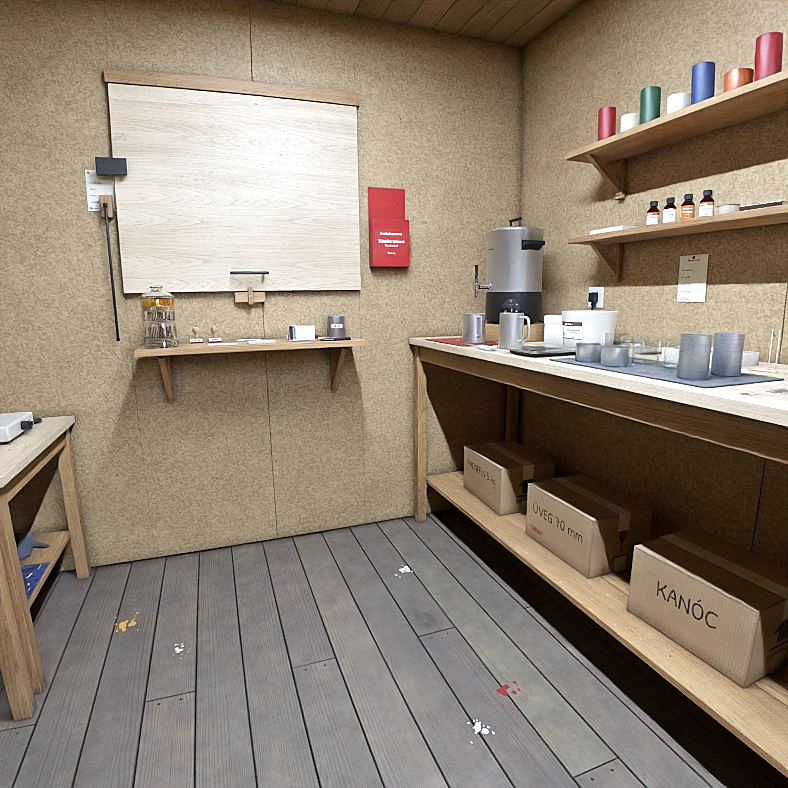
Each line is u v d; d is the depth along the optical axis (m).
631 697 1.310
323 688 1.370
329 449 2.268
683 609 1.181
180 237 1.874
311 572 1.982
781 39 1.115
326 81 1.981
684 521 1.648
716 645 1.103
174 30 1.761
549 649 1.514
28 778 1.064
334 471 2.295
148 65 1.754
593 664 1.442
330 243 2.077
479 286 2.075
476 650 1.519
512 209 2.377
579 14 1.889
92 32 1.672
